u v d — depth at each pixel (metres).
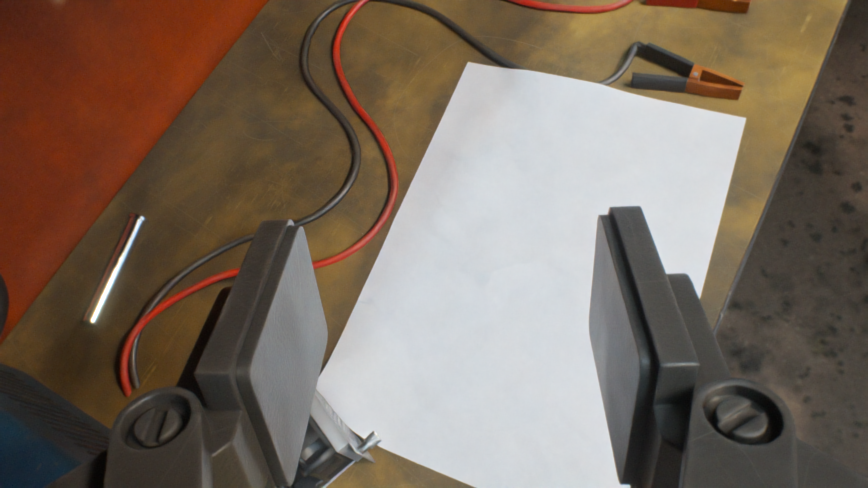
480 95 0.506
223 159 0.529
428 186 0.480
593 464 0.378
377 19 0.563
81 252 0.516
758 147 0.445
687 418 0.087
